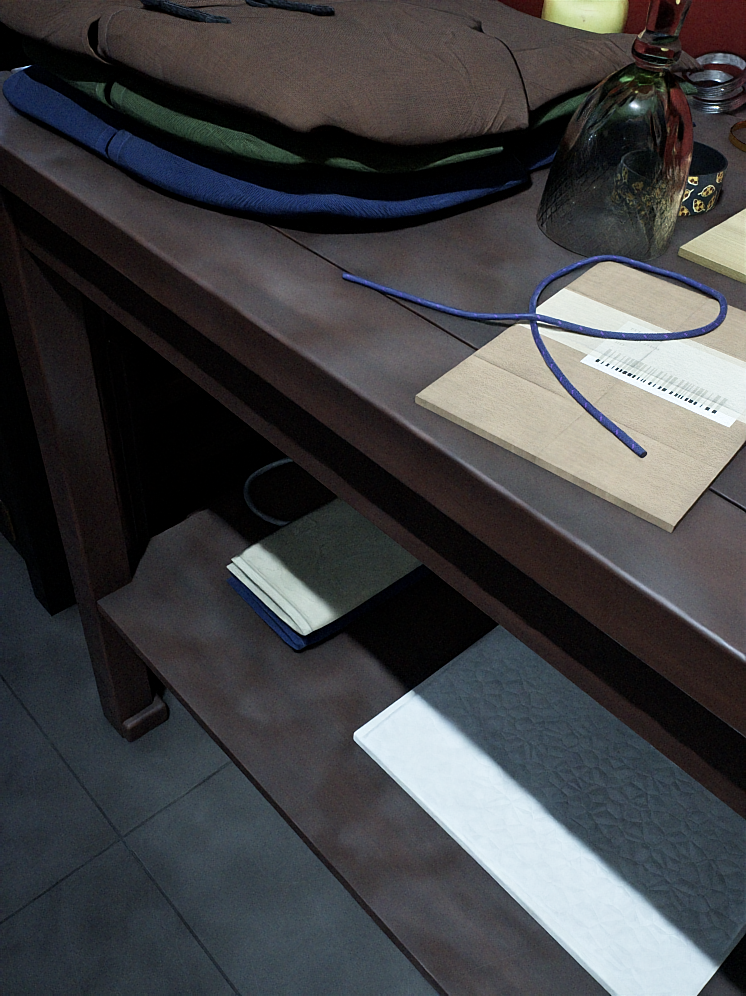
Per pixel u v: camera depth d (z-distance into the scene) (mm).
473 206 577
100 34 525
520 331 463
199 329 515
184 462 1205
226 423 1270
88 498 916
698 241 544
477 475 388
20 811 1098
